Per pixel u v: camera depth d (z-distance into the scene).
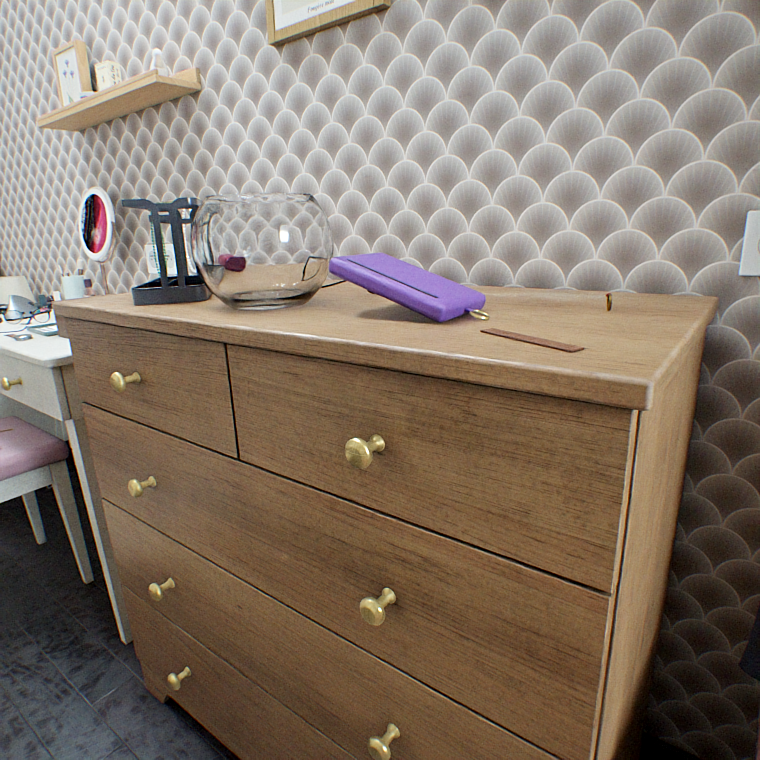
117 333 0.803
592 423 0.386
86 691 1.152
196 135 1.291
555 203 0.813
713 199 0.687
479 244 0.907
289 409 0.594
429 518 0.506
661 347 0.429
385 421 0.510
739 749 0.842
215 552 0.785
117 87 1.245
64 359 1.046
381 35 0.920
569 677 0.453
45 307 1.659
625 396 0.355
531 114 0.801
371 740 0.600
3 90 1.898
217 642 0.859
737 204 0.672
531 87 0.791
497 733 0.522
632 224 0.754
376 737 0.601
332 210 1.087
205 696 0.948
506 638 0.485
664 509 0.606
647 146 0.718
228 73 1.172
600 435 0.384
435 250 0.963
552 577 0.439
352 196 1.047
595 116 0.748
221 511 0.743
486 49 0.817
